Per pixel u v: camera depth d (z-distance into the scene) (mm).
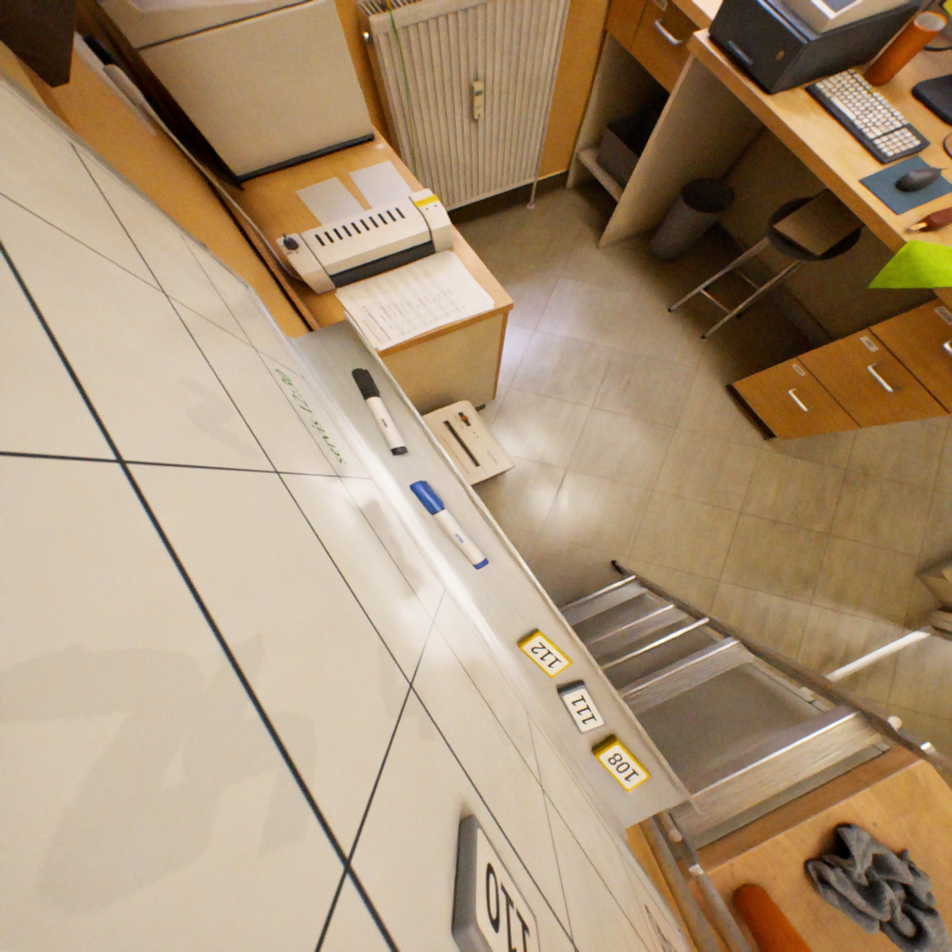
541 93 1082
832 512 1360
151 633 66
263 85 533
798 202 989
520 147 1233
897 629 1291
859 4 652
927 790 446
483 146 1175
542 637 276
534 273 1517
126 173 270
